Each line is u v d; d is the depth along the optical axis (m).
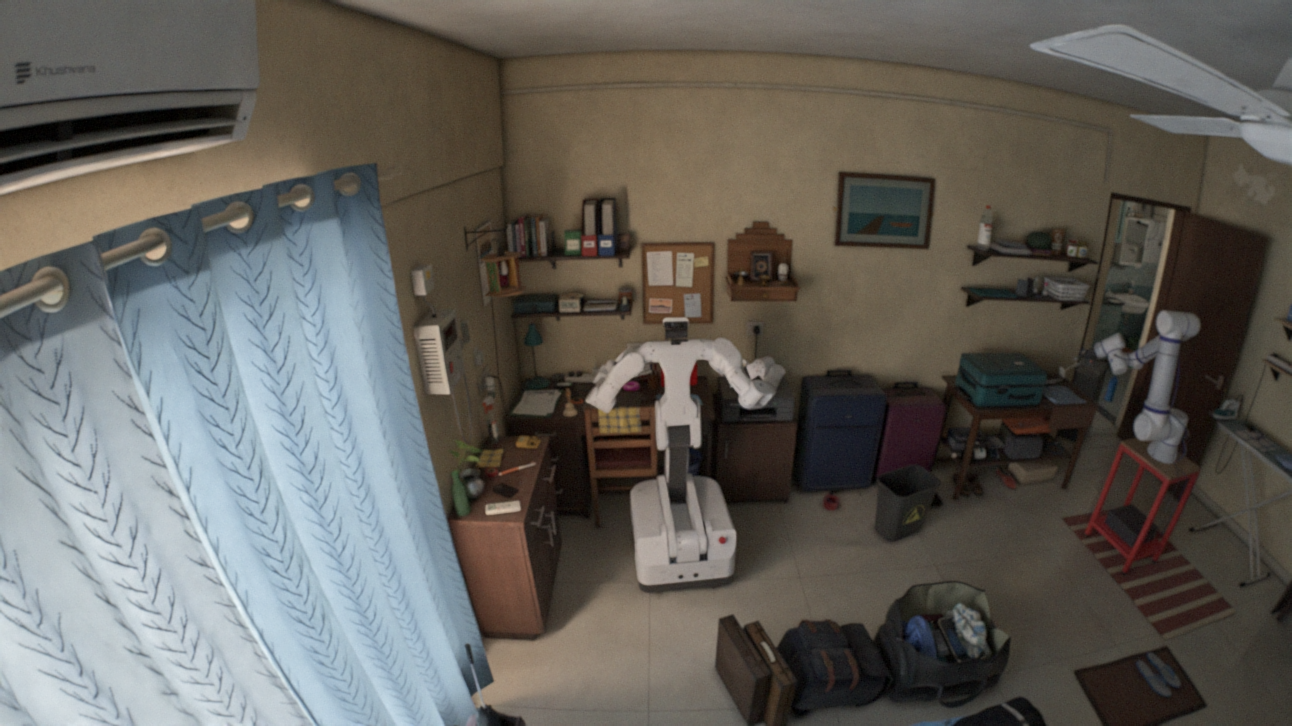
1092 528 3.083
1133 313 5.731
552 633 2.741
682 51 2.970
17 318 0.468
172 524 0.698
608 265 3.504
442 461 2.351
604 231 3.185
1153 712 1.880
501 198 3.290
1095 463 3.888
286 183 1.093
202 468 0.846
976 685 2.179
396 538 1.552
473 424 2.793
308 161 1.276
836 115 3.112
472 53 2.512
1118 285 5.587
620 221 3.390
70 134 0.454
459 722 1.939
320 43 1.244
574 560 3.250
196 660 0.763
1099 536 3.103
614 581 3.094
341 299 1.262
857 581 3.019
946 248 3.441
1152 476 3.639
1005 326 3.664
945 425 3.996
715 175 3.275
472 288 2.792
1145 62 0.419
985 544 3.197
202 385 0.809
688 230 3.415
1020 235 3.388
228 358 0.839
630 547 3.356
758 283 3.401
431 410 2.248
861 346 3.731
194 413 0.815
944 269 3.501
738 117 3.130
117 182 0.673
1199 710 1.802
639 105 3.102
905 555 3.181
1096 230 3.347
